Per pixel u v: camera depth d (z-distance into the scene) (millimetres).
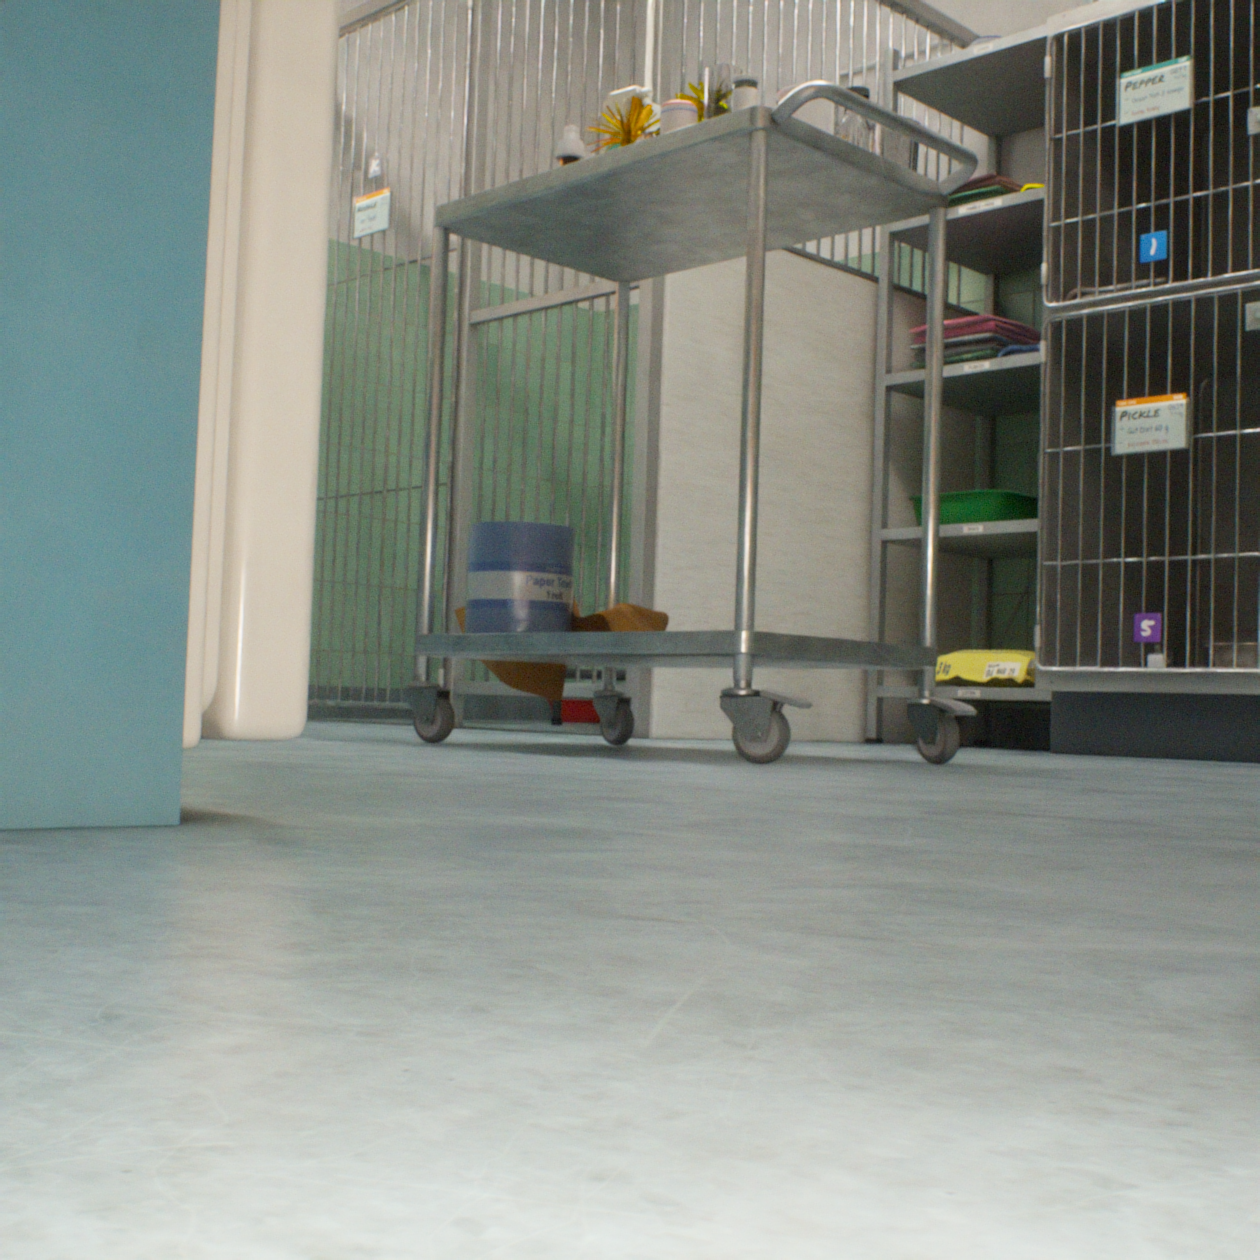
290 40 824
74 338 718
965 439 4282
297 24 827
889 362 3925
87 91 723
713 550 3569
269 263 814
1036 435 4186
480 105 3939
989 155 4292
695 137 2095
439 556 4923
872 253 4046
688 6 5192
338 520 4663
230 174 812
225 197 797
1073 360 3425
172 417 752
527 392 3753
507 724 4431
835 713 3872
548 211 2392
